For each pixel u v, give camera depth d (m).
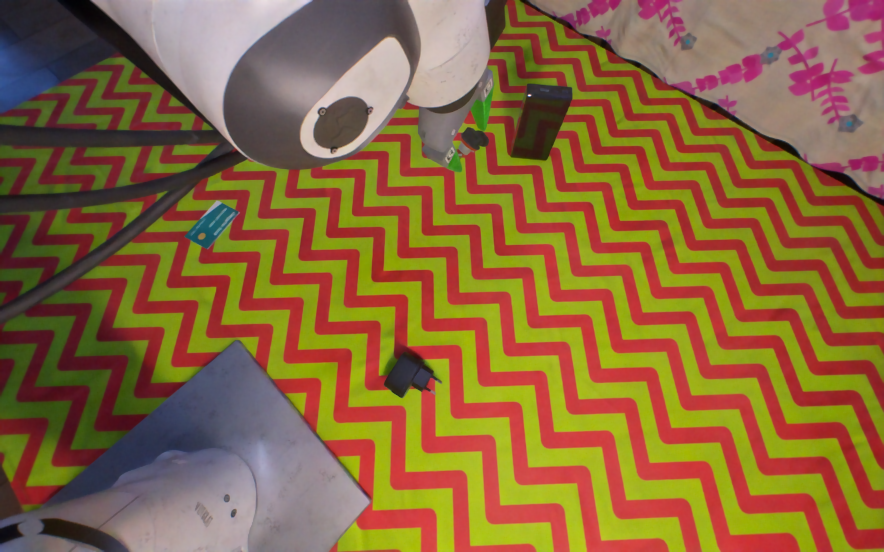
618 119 0.688
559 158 0.650
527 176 0.634
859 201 0.619
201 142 0.172
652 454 0.463
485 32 0.222
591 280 0.557
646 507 0.441
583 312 0.537
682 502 0.443
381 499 0.442
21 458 0.456
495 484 0.449
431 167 0.640
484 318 0.532
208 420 0.464
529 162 0.646
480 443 0.467
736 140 0.670
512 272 0.562
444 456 0.461
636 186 0.628
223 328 0.523
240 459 0.444
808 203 0.617
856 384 0.500
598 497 0.444
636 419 0.480
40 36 1.816
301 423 0.464
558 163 0.646
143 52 0.186
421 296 0.545
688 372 0.504
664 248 0.580
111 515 0.280
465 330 0.525
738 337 0.524
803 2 0.527
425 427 0.474
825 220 0.604
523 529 0.431
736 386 0.497
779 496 0.446
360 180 0.628
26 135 0.111
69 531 0.248
